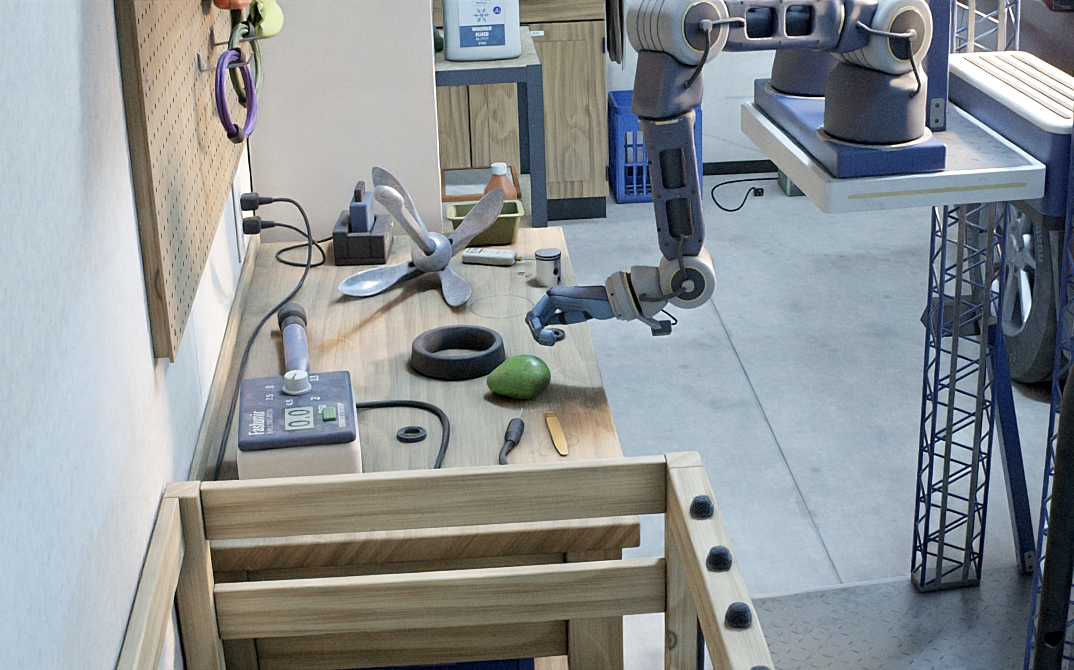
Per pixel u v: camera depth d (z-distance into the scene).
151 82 1.754
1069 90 2.491
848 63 2.368
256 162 2.838
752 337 4.754
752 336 4.761
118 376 1.607
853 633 2.986
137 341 1.719
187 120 2.004
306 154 2.839
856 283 5.120
